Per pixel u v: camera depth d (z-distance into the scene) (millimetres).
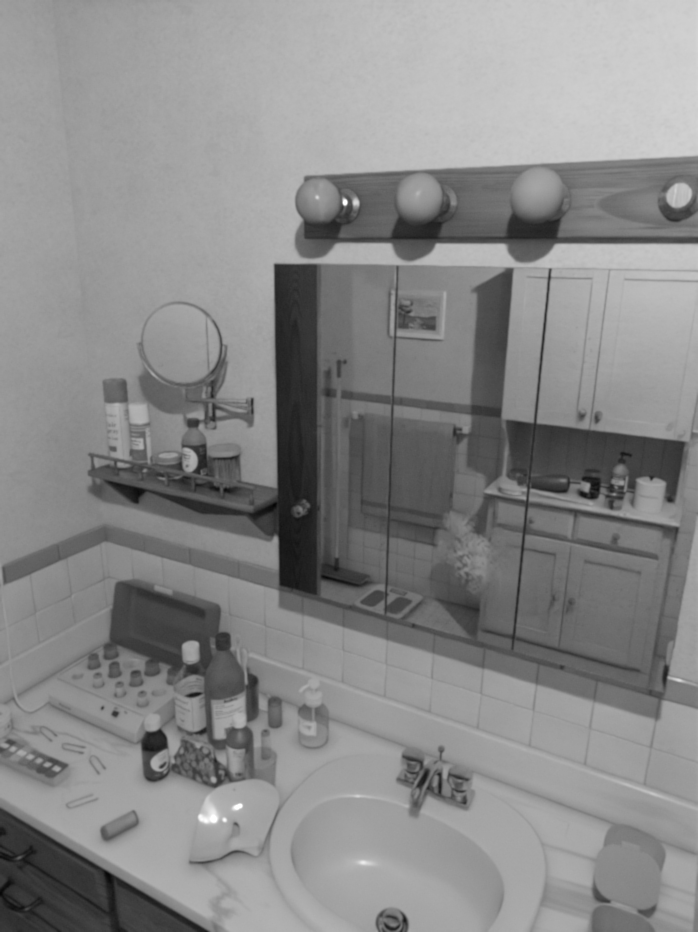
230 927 1103
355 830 1377
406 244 1248
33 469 1640
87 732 1549
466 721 1448
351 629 1534
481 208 1146
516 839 1261
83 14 1464
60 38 1511
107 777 1416
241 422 1542
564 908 1145
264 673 1675
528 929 1095
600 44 1023
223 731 1484
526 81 1084
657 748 1258
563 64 1053
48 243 1580
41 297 1586
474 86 1123
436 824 1310
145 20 1394
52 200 1572
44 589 1717
